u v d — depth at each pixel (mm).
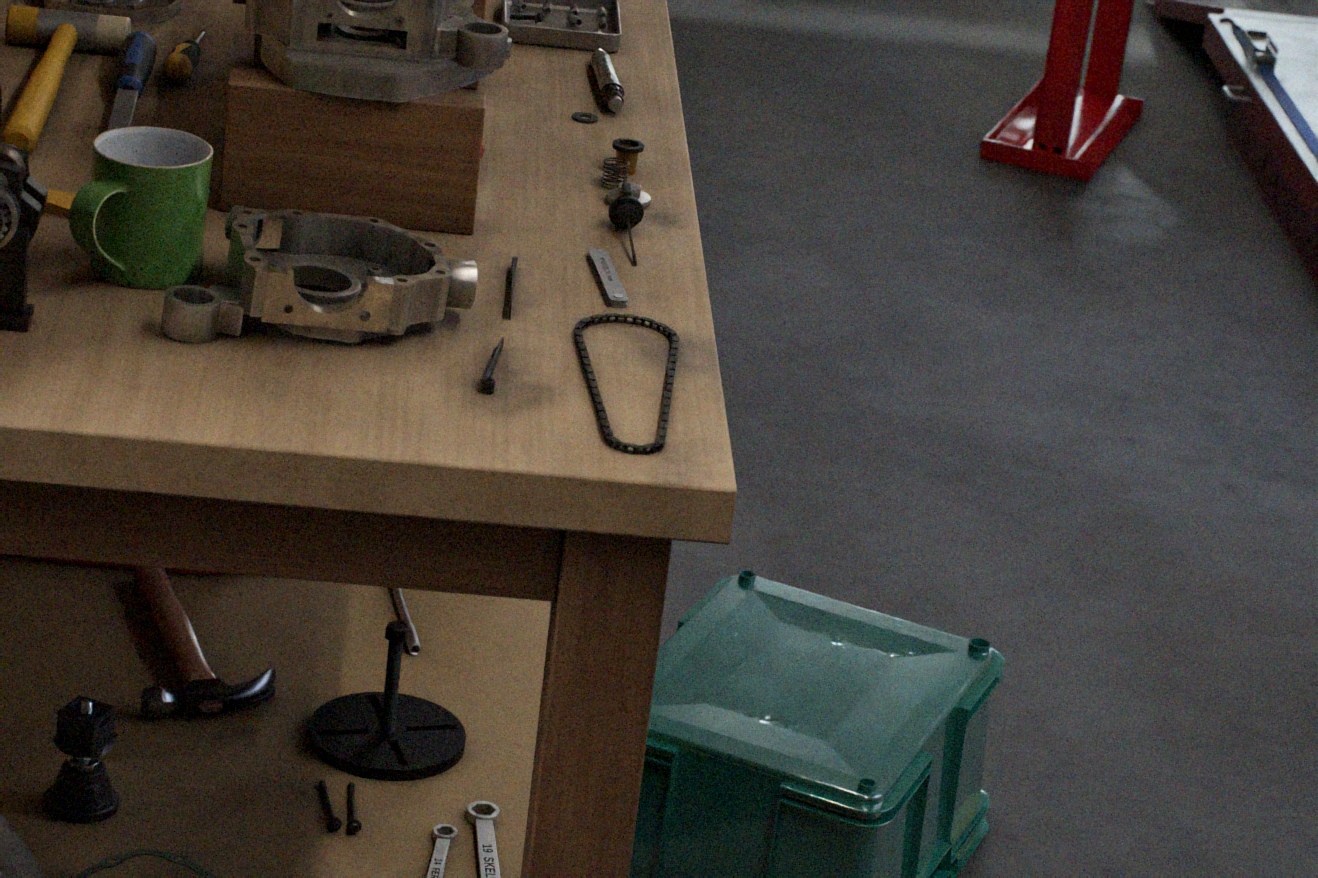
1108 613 4076
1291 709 3897
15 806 2949
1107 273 5188
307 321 2222
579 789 2215
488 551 2154
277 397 2149
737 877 3234
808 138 5624
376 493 2092
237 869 2897
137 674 3195
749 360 4688
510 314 2315
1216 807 3660
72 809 2936
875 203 5361
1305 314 5123
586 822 2225
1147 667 3954
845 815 3166
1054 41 5547
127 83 2625
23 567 3371
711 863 3241
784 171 5453
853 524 4226
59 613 3290
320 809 3006
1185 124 5947
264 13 2423
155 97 2662
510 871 2947
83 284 2285
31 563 3381
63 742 2924
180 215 2275
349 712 3151
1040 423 4602
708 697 3305
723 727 3250
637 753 2205
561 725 2194
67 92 2648
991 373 4750
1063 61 5554
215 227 2414
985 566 4158
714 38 6091
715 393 2240
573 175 2608
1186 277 5213
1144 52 6336
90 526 2136
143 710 3118
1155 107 6020
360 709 3159
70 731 2917
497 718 3199
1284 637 4072
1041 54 6243
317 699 3191
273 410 2129
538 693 3254
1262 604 4151
